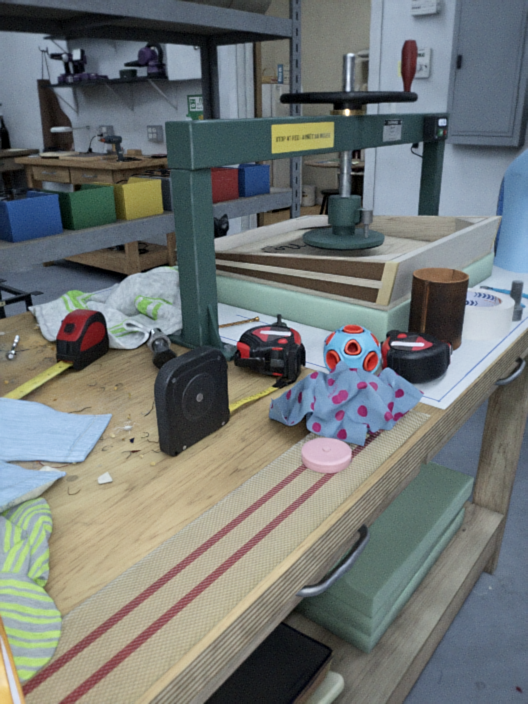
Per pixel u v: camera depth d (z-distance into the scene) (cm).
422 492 132.4
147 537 48.2
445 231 120.1
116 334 90.7
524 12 241.4
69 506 52.1
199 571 44.3
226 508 51.3
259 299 98.4
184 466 57.7
